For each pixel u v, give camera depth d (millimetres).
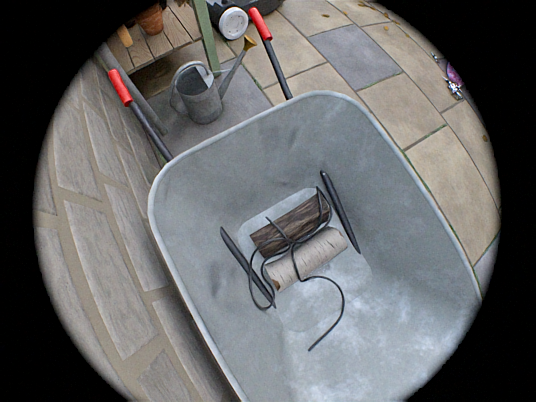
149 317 373
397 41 1315
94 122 548
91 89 612
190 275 439
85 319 235
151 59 894
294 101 505
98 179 449
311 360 552
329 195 682
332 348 559
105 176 488
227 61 1231
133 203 566
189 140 1107
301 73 1214
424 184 1070
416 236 506
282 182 668
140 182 698
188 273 438
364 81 1210
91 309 258
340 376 499
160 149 621
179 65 1222
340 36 1298
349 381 483
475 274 966
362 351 526
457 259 434
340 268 652
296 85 1192
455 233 1014
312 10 1360
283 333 596
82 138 444
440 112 1183
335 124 560
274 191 675
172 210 487
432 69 1267
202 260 499
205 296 441
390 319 559
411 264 544
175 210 494
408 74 1240
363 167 562
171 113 1142
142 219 578
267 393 413
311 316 621
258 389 401
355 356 523
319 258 586
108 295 303
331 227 632
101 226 377
